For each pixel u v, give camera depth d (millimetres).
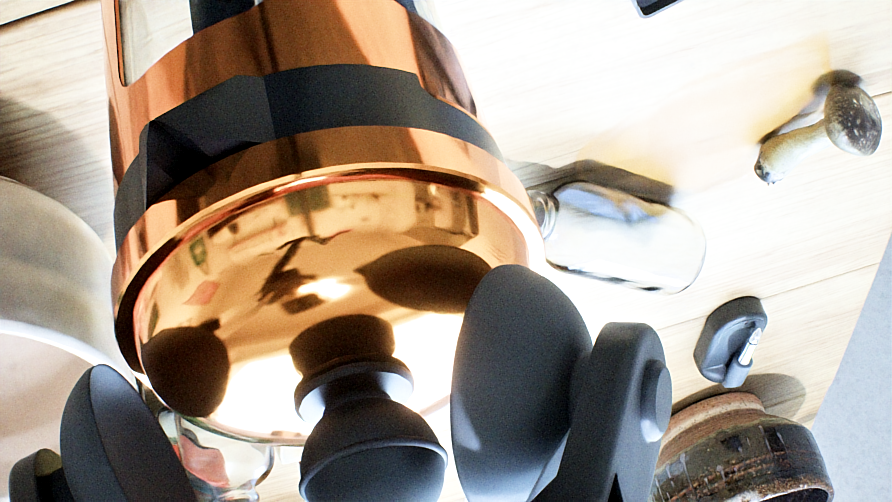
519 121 422
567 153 446
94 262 341
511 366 155
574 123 431
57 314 311
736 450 636
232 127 170
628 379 153
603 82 416
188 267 170
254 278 167
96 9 325
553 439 158
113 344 332
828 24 419
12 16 318
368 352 180
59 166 376
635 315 572
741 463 632
